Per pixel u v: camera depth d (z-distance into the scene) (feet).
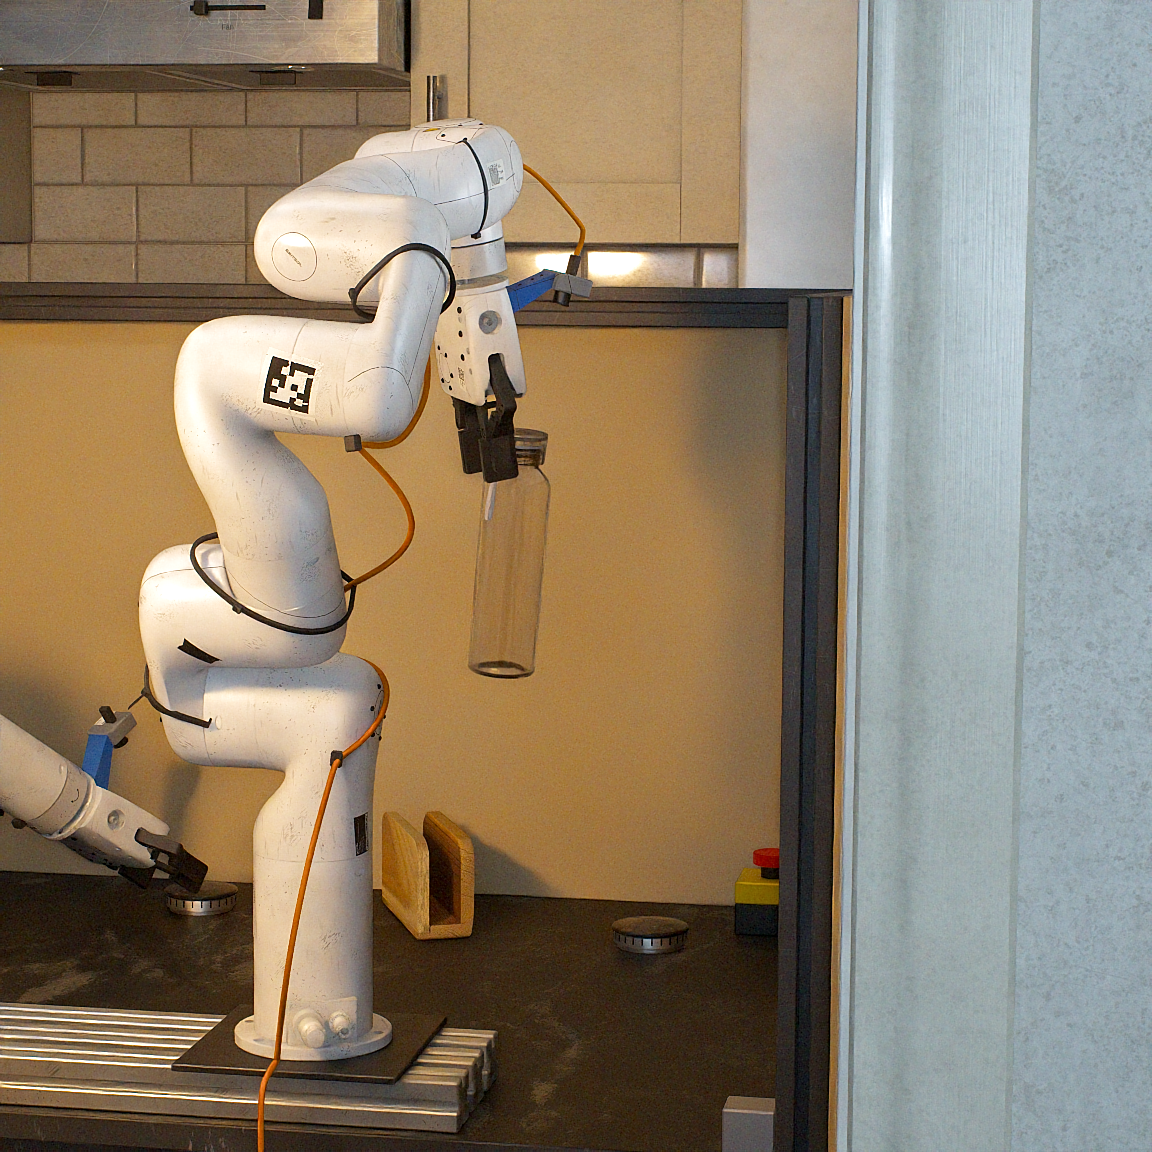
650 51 10.590
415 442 9.477
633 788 9.471
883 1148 3.878
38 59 10.512
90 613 9.753
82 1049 7.203
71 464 9.706
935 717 3.777
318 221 6.664
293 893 7.049
